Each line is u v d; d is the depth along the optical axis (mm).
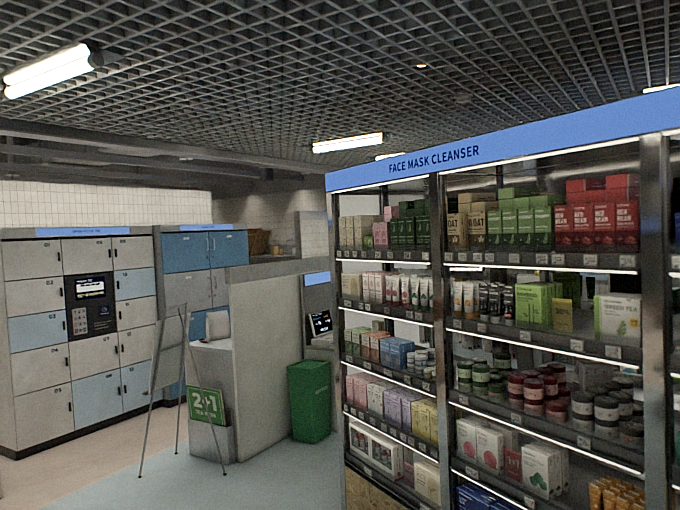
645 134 1480
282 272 4486
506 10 1800
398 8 1712
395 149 4802
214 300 5913
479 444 2184
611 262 1610
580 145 1655
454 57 2318
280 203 8302
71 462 4186
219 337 4442
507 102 3127
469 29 1975
